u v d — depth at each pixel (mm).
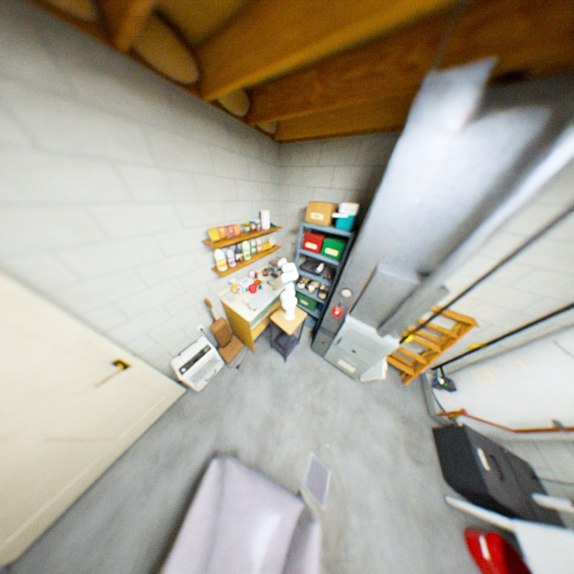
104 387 835
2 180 475
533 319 1035
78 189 603
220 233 1157
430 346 1416
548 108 515
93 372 773
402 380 1729
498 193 662
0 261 522
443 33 511
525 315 1050
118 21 468
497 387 1072
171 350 1319
